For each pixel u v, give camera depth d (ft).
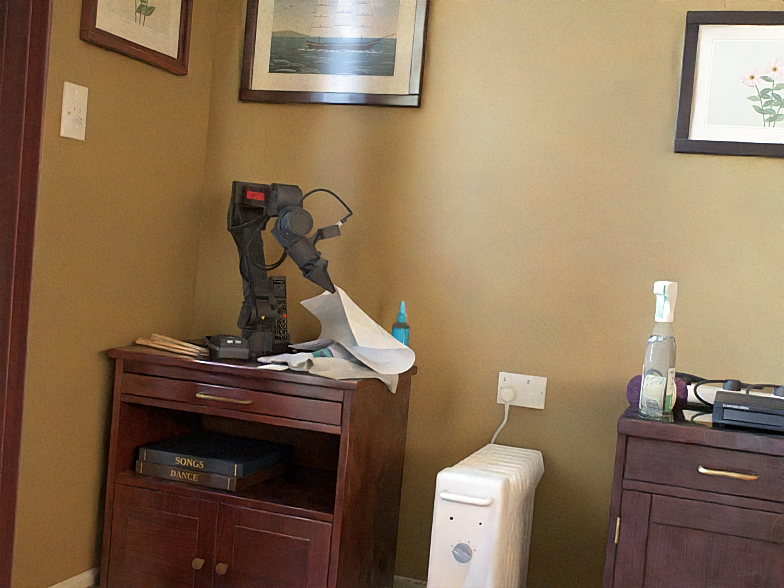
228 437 8.413
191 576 7.457
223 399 7.225
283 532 7.217
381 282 8.430
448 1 8.208
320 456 8.508
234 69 8.861
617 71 7.768
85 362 7.607
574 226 7.892
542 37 7.957
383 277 8.423
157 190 8.298
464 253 8.189
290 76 8.637
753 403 6.288
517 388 8.028
